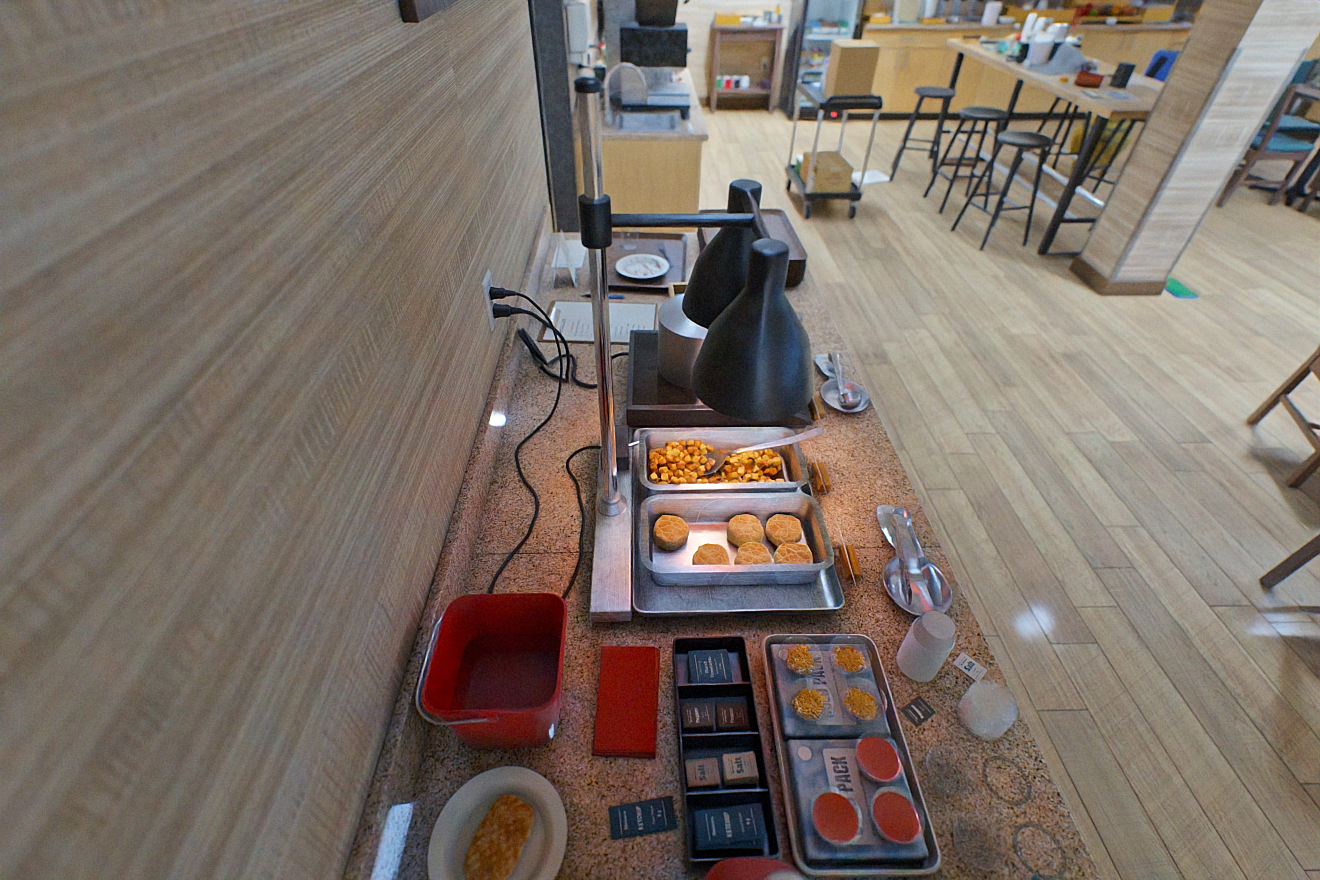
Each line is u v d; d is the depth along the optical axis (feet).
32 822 1.088
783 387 2.509
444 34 3.445
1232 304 12.260
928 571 3.487
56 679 1.132
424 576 3.024
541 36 8.934
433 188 3.222
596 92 2.264
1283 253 14.088
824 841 2.475
